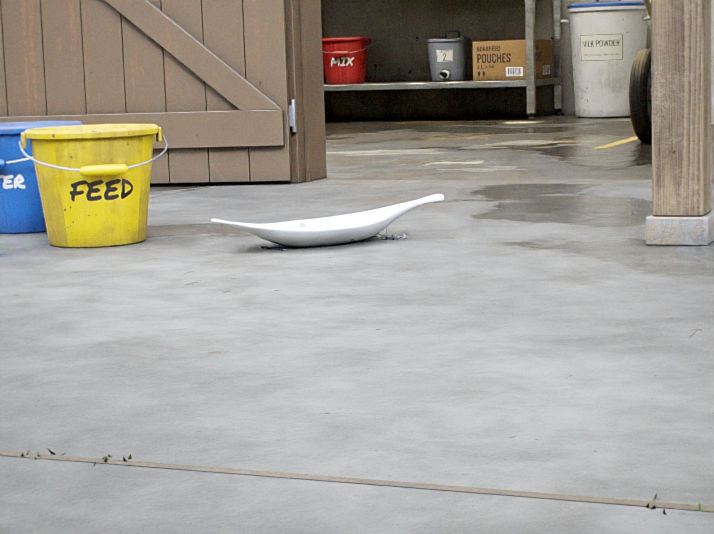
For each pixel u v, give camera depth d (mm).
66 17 4428
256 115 4367
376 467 1355
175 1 4376
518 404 1578
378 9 8730
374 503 1246
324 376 1747
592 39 7838
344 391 1665
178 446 1451
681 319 2035
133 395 1680
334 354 1874
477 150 5641
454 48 8190
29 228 3336
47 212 3067
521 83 7874
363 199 3873
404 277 2499
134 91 4429
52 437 1503
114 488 1316
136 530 1196
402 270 2581
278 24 4343
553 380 1686
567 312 2118
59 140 2993
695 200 2770
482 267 2585
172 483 1325
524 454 1382
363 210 3599
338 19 8828
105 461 1402
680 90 2754
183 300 2335
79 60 4439
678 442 1407
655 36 2758
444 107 8661
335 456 1396
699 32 2728
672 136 2770
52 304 2338
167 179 4450
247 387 1702
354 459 1384
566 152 5373
